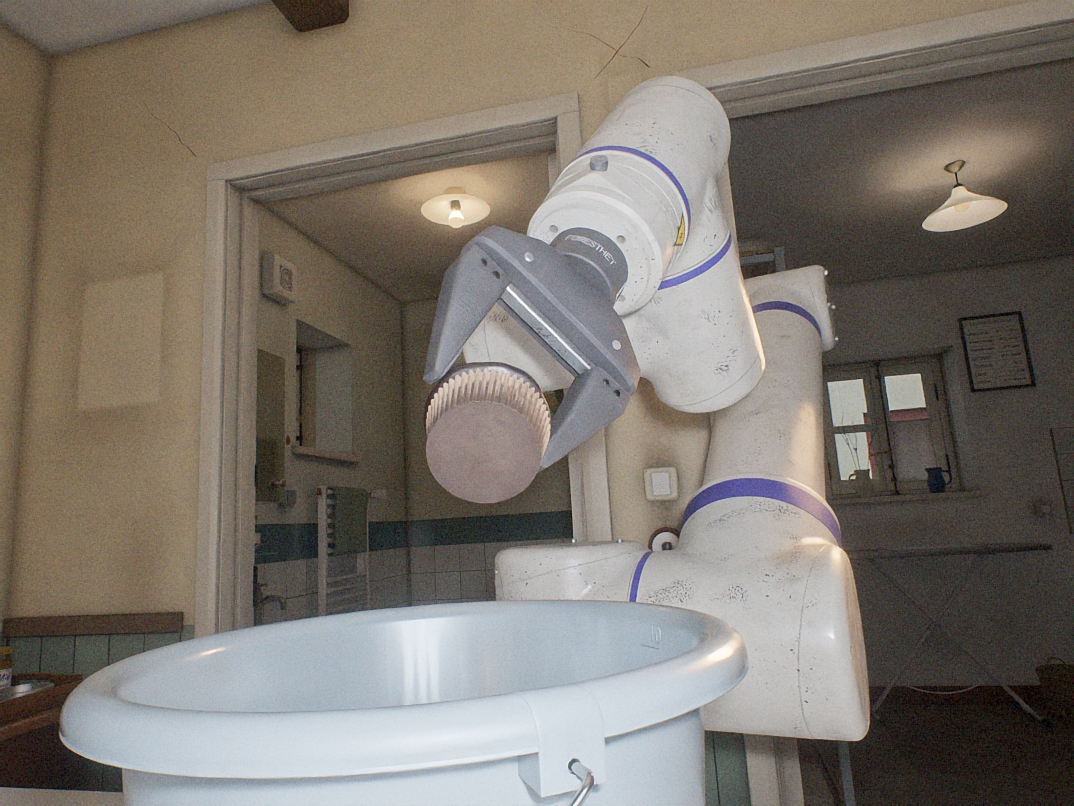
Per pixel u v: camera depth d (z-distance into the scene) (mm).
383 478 3775
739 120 2490
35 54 1915
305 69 1742
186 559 1592
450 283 367
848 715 525
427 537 3976
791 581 561
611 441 1410
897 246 3813
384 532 3722
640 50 1536
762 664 544
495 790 207
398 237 3304
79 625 1616
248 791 207
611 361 403
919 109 2490
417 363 4168
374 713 193
